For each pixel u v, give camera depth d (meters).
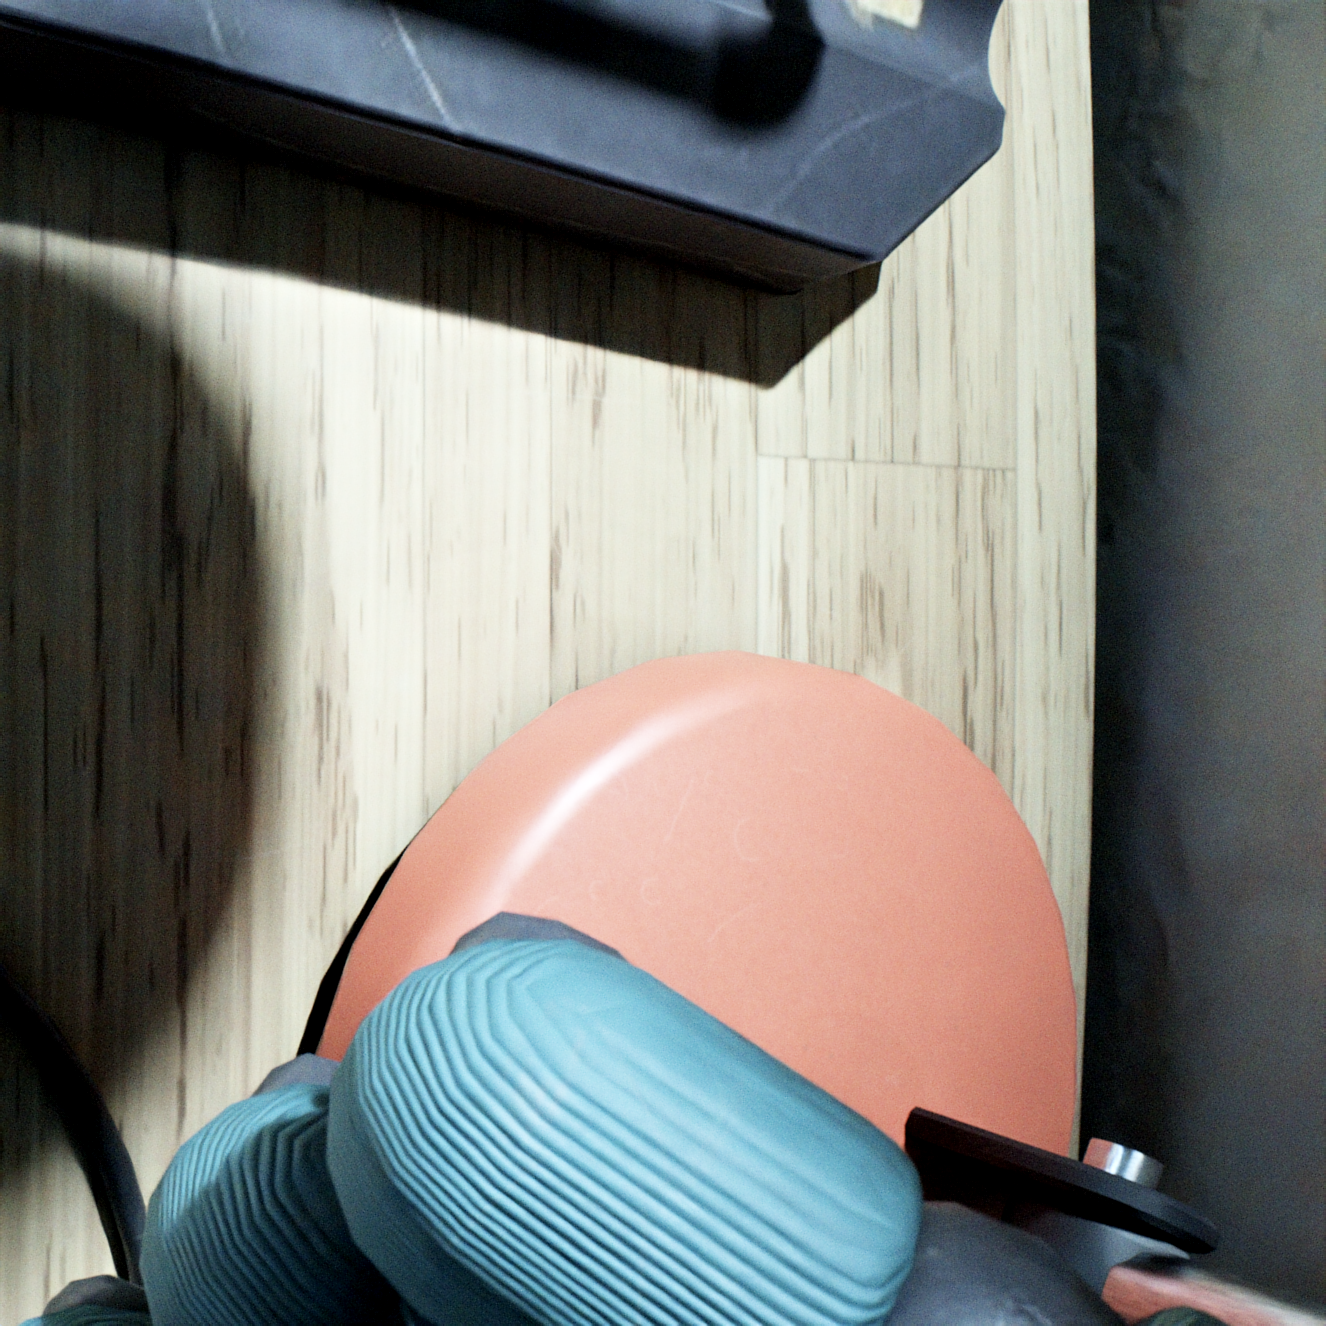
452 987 0.053
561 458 0.211
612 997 0.052
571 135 0.188
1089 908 0.281
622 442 0.215
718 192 0.198
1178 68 0.263
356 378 0.198
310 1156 0.062
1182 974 0.265
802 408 0.229
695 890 0.192
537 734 0.199
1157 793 0.270
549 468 0.210
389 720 0.201
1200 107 0.260
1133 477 0.273
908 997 0.205
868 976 0.202
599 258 0.213
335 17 0.173
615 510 0.215
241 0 0.169
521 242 0.208
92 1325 0.071
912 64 0.210
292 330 0.194
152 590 0.187
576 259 0.212
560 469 0.211
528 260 0.208
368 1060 0.053
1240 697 0.256
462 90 0.181
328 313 0.196
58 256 0.182
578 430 0.212
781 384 0.227
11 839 0.181
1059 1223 0.186
